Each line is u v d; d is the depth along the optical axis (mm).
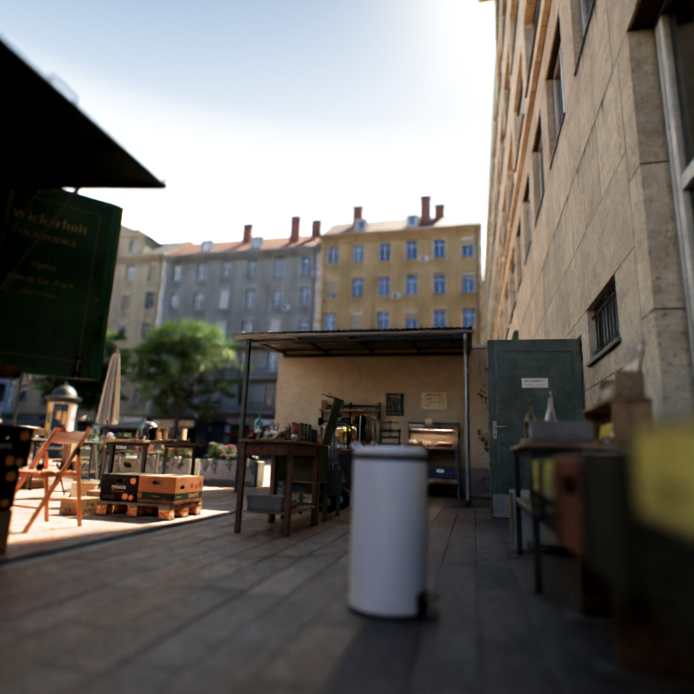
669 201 3771
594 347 5638
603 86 4873
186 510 5052
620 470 944
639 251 3921
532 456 2755
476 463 9349
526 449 3004
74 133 2430
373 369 10197
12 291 3300
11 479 3130
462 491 9282
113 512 5171
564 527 1626
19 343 3279
